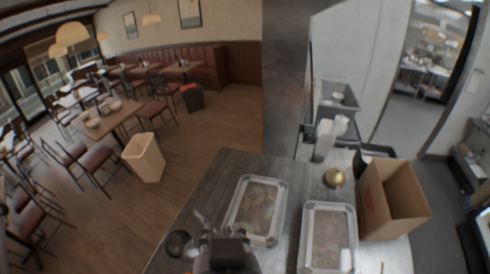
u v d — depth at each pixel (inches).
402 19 41.68
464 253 24.26
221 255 4.03
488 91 36.94
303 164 24.32
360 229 20.58
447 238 32.67
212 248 4.35
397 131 92.90
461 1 82.05
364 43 51.62
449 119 52.83
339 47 55.53
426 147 66.60
